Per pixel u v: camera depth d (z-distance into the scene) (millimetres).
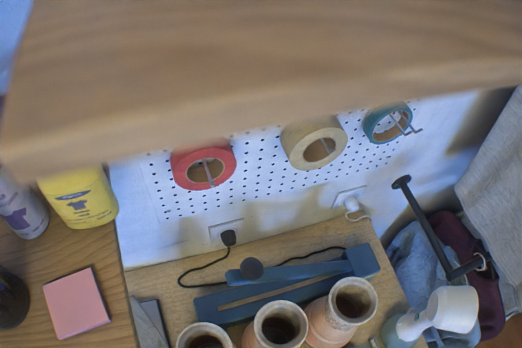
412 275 1191
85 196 422
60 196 405
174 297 871
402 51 131
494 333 938
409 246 1187
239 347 811
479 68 136
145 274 898
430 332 1114
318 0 147
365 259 861
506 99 825
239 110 114
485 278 1015
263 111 118
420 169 979
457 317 590
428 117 764
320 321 710
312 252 961
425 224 909
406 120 605
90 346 389
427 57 131
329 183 858
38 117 101
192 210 713
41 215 456
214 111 111
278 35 129
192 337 610
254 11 138
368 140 712
